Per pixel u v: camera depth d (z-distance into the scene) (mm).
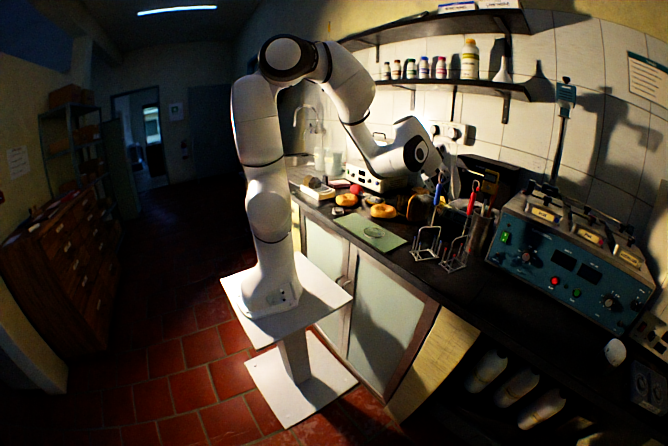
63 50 966
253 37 2541
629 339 158
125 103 4826
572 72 366
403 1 795
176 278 1594
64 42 835
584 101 370
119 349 859
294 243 1130
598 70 273
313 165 1506
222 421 694
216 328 1224
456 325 435
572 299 308
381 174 636
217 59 3563
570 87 340
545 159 570
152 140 13214
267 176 524
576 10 221
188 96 3234
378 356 753
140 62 2611
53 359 411
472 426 538
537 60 460
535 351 264
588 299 270
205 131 3707
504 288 435
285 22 1751
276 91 444
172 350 996
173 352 986
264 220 458
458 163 697
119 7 1024
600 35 195
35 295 397
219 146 3990
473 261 543
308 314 623
